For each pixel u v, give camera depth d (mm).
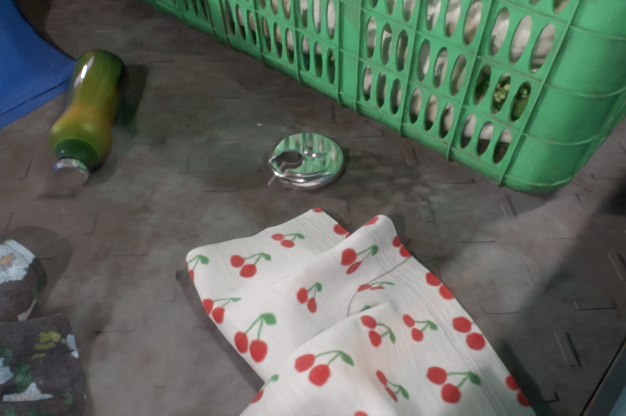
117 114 622
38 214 523
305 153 553
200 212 529
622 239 518
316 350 391
